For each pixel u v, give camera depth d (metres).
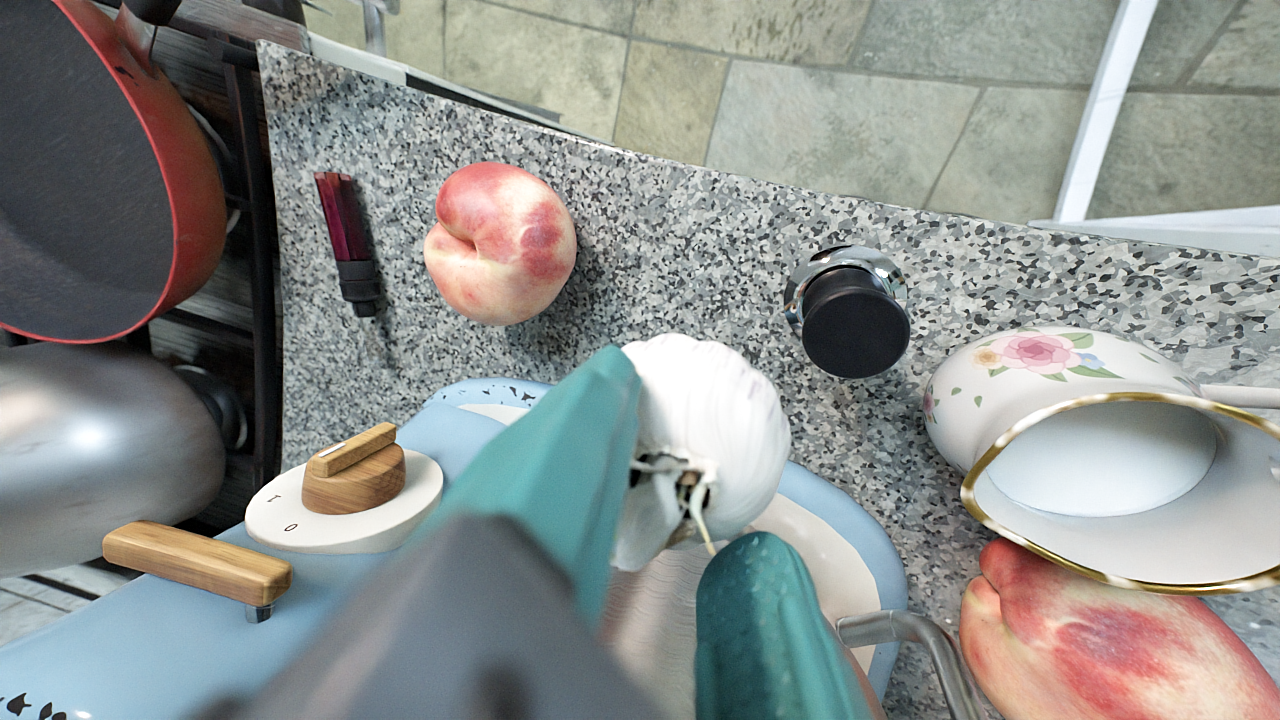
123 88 0.342
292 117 0.377
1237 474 0.198
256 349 0.459
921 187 1.039
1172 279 0.250
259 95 0.427
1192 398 0.176
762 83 1.076
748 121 1.101
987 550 0.278
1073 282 0.259
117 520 0.445
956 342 0.280
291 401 0.459
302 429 0.465
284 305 0.430
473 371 0.391
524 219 0.266
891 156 1.040
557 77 1.209
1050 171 0.981
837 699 0.089
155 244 0.438
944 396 0.241
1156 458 0.219
